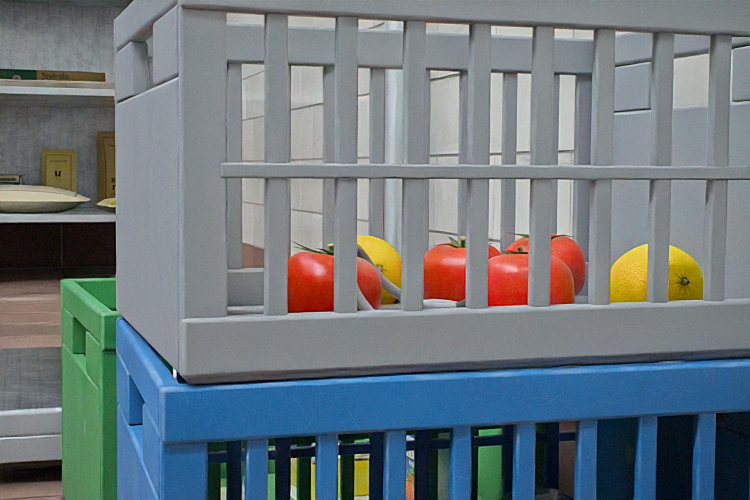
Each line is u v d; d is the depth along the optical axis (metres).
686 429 0.856
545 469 0.992
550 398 0.666
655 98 0.685
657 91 0.684
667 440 0.881
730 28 0.694
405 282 0.643
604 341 0.681
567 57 0.980
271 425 0.622
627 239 0.940
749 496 0.715
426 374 0.648
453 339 0.651
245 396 0.617
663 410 0.687
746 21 0.697
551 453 0.990
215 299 0.610
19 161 3.903
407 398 0.642
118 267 0.869
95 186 3.976
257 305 0.910
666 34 0.683
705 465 0.699
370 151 0.936
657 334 0.691
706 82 0.950
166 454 0.609
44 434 1.249
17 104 3.807
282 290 0.621
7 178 3.725
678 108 0.871
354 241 0.632
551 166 0.665
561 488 1.214
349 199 0.629
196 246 0.605
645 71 0.912
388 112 1.556
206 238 0.607
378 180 0.938
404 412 0.642
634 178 0.682
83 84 3.379
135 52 0.786
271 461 1.271
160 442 0.612
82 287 1.191
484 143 0.652
